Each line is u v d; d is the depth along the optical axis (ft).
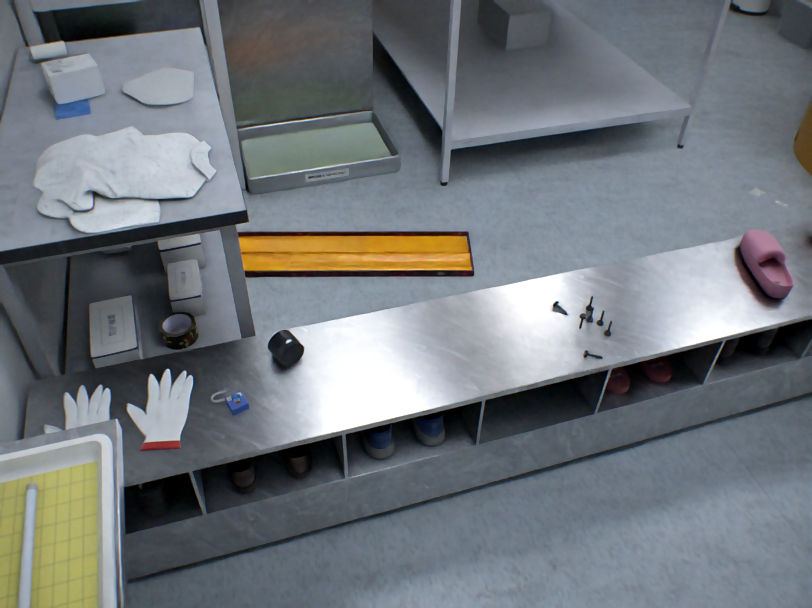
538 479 6.630
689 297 6.362
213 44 8.635
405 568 5.956
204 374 5.587
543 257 9.104
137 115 6.360
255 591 5.783
